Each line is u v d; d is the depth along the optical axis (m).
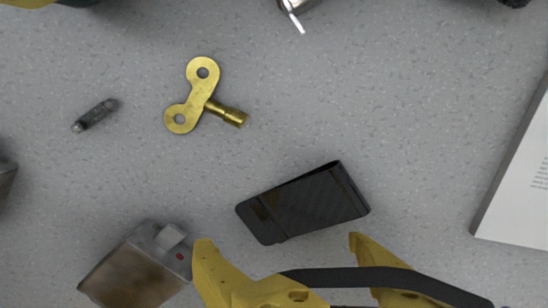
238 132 0.197
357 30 0.177
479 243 0.211
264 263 0.223
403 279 0.106
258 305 0.096
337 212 0.197
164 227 0.202
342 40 0.179
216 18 0.179
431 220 0.208
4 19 0.185
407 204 0.205
